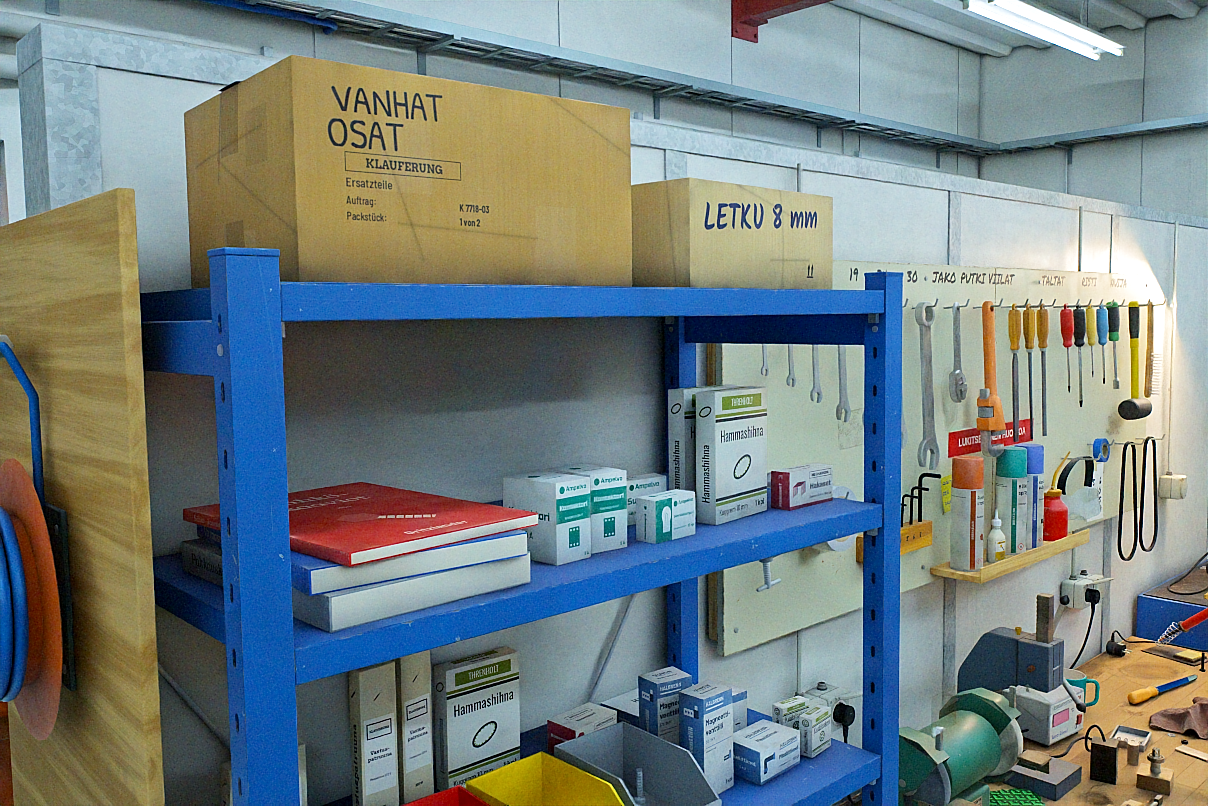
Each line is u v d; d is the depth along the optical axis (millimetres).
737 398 1220
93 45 1027
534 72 4284
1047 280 2429
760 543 1148
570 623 1508
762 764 1260
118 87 1048
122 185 1055
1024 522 2210
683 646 1612
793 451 1780
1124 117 6188
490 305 878
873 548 1333
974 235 2276
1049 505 2343
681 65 4885
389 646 826
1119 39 6181
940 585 2247
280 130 810
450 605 880
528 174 932
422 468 1320
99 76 1036
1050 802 1987
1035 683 2030
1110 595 2910
